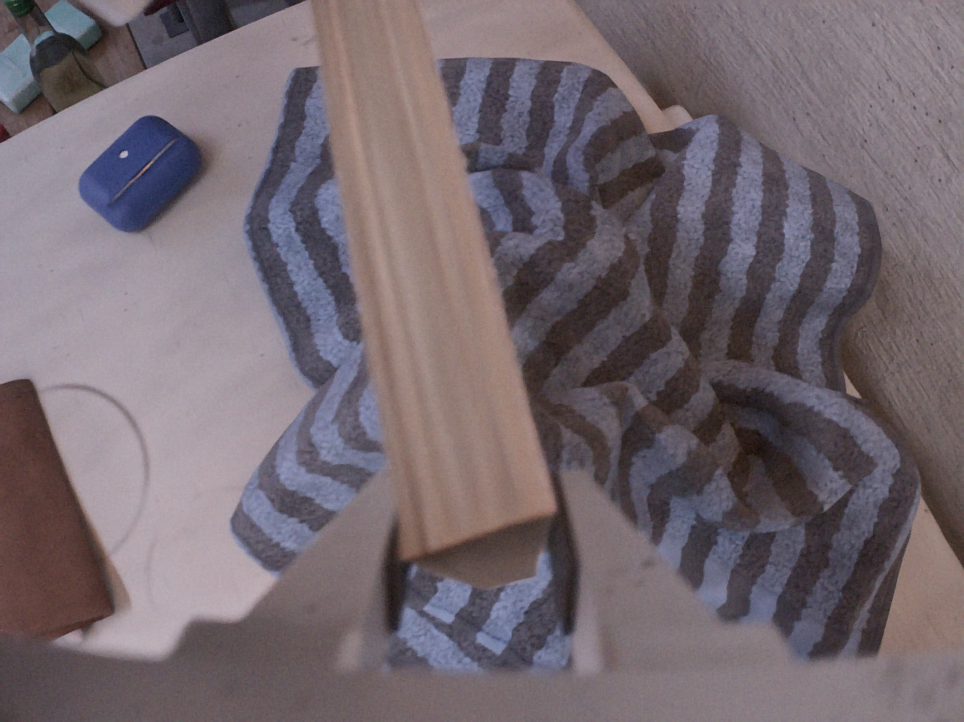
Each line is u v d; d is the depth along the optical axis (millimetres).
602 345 305
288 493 302
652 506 323
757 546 317
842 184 441
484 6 424
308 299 355
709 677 60
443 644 312
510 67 370
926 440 472
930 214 384
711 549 326
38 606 289
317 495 308
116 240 366
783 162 357
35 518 308
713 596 321
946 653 61
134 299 357
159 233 369
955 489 463
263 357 352
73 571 303
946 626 328
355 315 333
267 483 303
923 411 463
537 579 311
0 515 304
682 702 57
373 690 59
